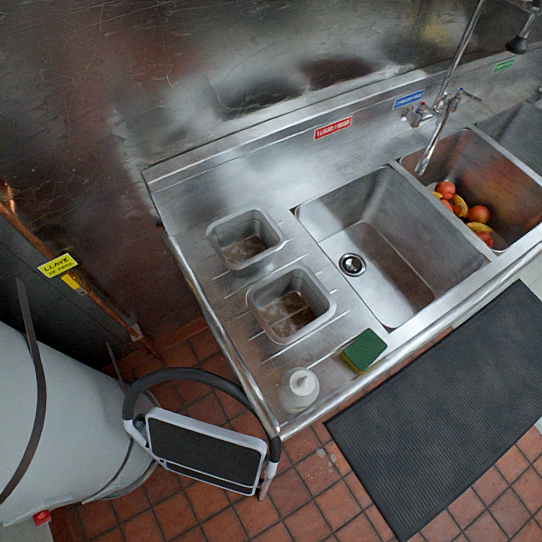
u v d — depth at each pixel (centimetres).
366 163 109.7
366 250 126.1
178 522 130.6
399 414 150.6
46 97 54.2
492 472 136.3
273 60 72.8
